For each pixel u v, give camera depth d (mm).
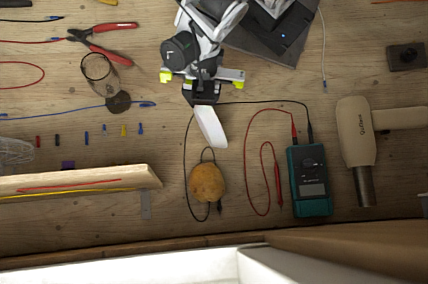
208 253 558
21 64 1005
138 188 904
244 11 723
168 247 602
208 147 983
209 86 794
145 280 550
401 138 1003
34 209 949
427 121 961
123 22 1020
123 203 957
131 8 1039
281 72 1023
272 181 976
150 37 1028
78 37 1008
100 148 977
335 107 1012
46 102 992
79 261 588
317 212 929
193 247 603
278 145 991
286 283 244
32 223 943
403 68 1020
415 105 1018
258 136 994
